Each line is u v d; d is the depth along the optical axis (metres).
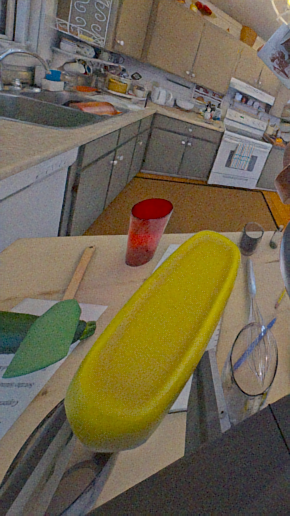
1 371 0.236
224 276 0.087
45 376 0.245
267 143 2.541
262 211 2.307
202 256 0.091
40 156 0.609
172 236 0.530
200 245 0.095
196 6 2.001
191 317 0.071
